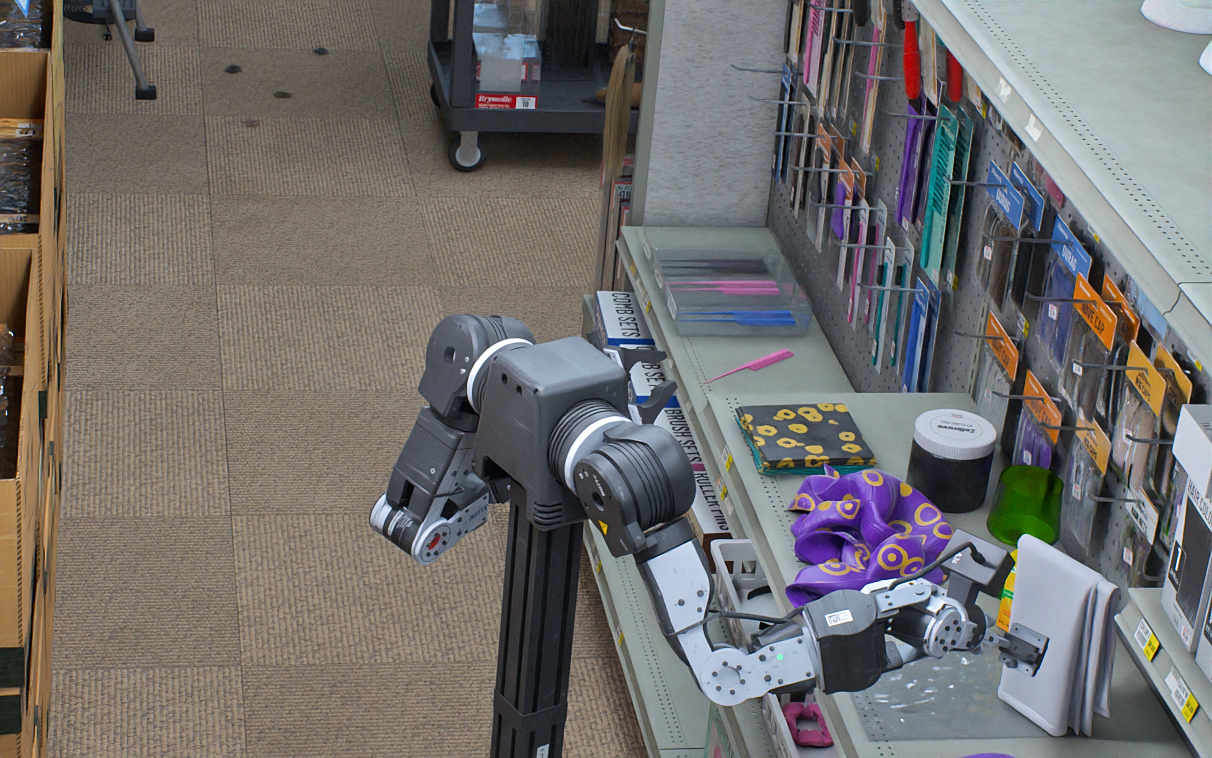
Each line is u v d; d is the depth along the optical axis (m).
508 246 5.953
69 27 6.996
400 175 6.275
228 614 4.470
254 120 6.501
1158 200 2.458
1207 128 2.644
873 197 4.249
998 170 3.454
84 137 6.320
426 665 4.380
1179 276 2.301
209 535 4.700
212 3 7.266
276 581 4.579
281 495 4.850
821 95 4.328
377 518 2.918
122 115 6.467
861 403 3.692
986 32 2.859
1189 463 2.300
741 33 4.750
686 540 2.616
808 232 4.472
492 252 5.916
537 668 2.869
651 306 4.603
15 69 4.301
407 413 5.183
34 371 3.503
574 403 2.681
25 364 3.309
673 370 4.404
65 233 5.260
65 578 4.530
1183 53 2.849
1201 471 2.273
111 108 6.503
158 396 5.160
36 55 4.295
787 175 4.806
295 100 6.658
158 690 4.249
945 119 3.706
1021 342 3.540
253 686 4.282
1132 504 3.084
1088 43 2.854
